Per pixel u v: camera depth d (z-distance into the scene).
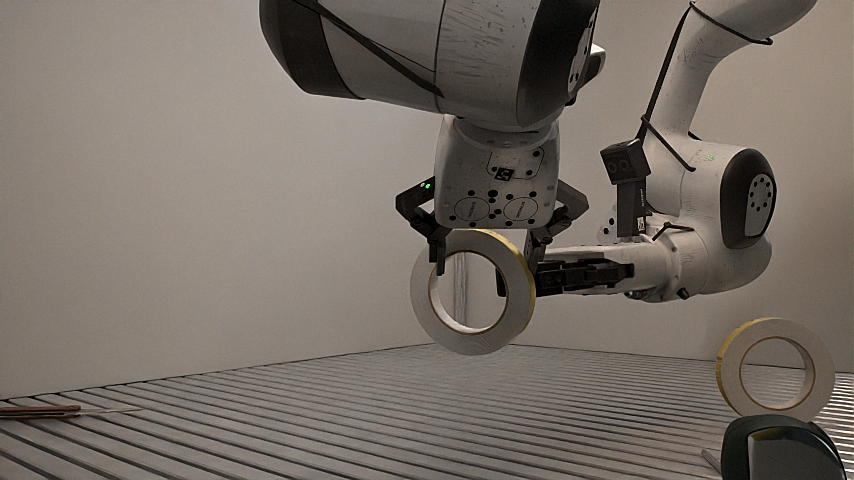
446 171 0.534
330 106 1.378
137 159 1.067
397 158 1.527
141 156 1.072
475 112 0.371
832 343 1.167
